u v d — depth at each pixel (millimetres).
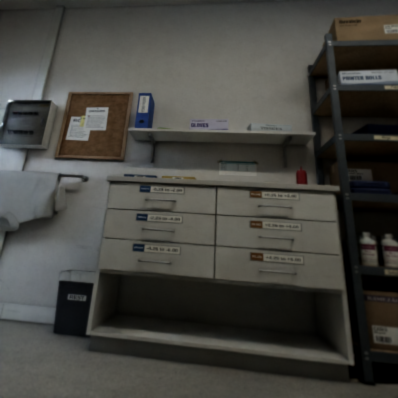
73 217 2370
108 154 2504
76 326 1915
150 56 2814
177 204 1825
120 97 2680
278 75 2595
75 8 3124
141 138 2475
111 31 2968
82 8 3113
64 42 2987
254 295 2036
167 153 2465
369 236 1771
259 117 2482
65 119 2657
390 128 1964
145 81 2726
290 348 1616
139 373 1425
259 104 2522
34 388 1217
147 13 2994
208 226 1761
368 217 2133
